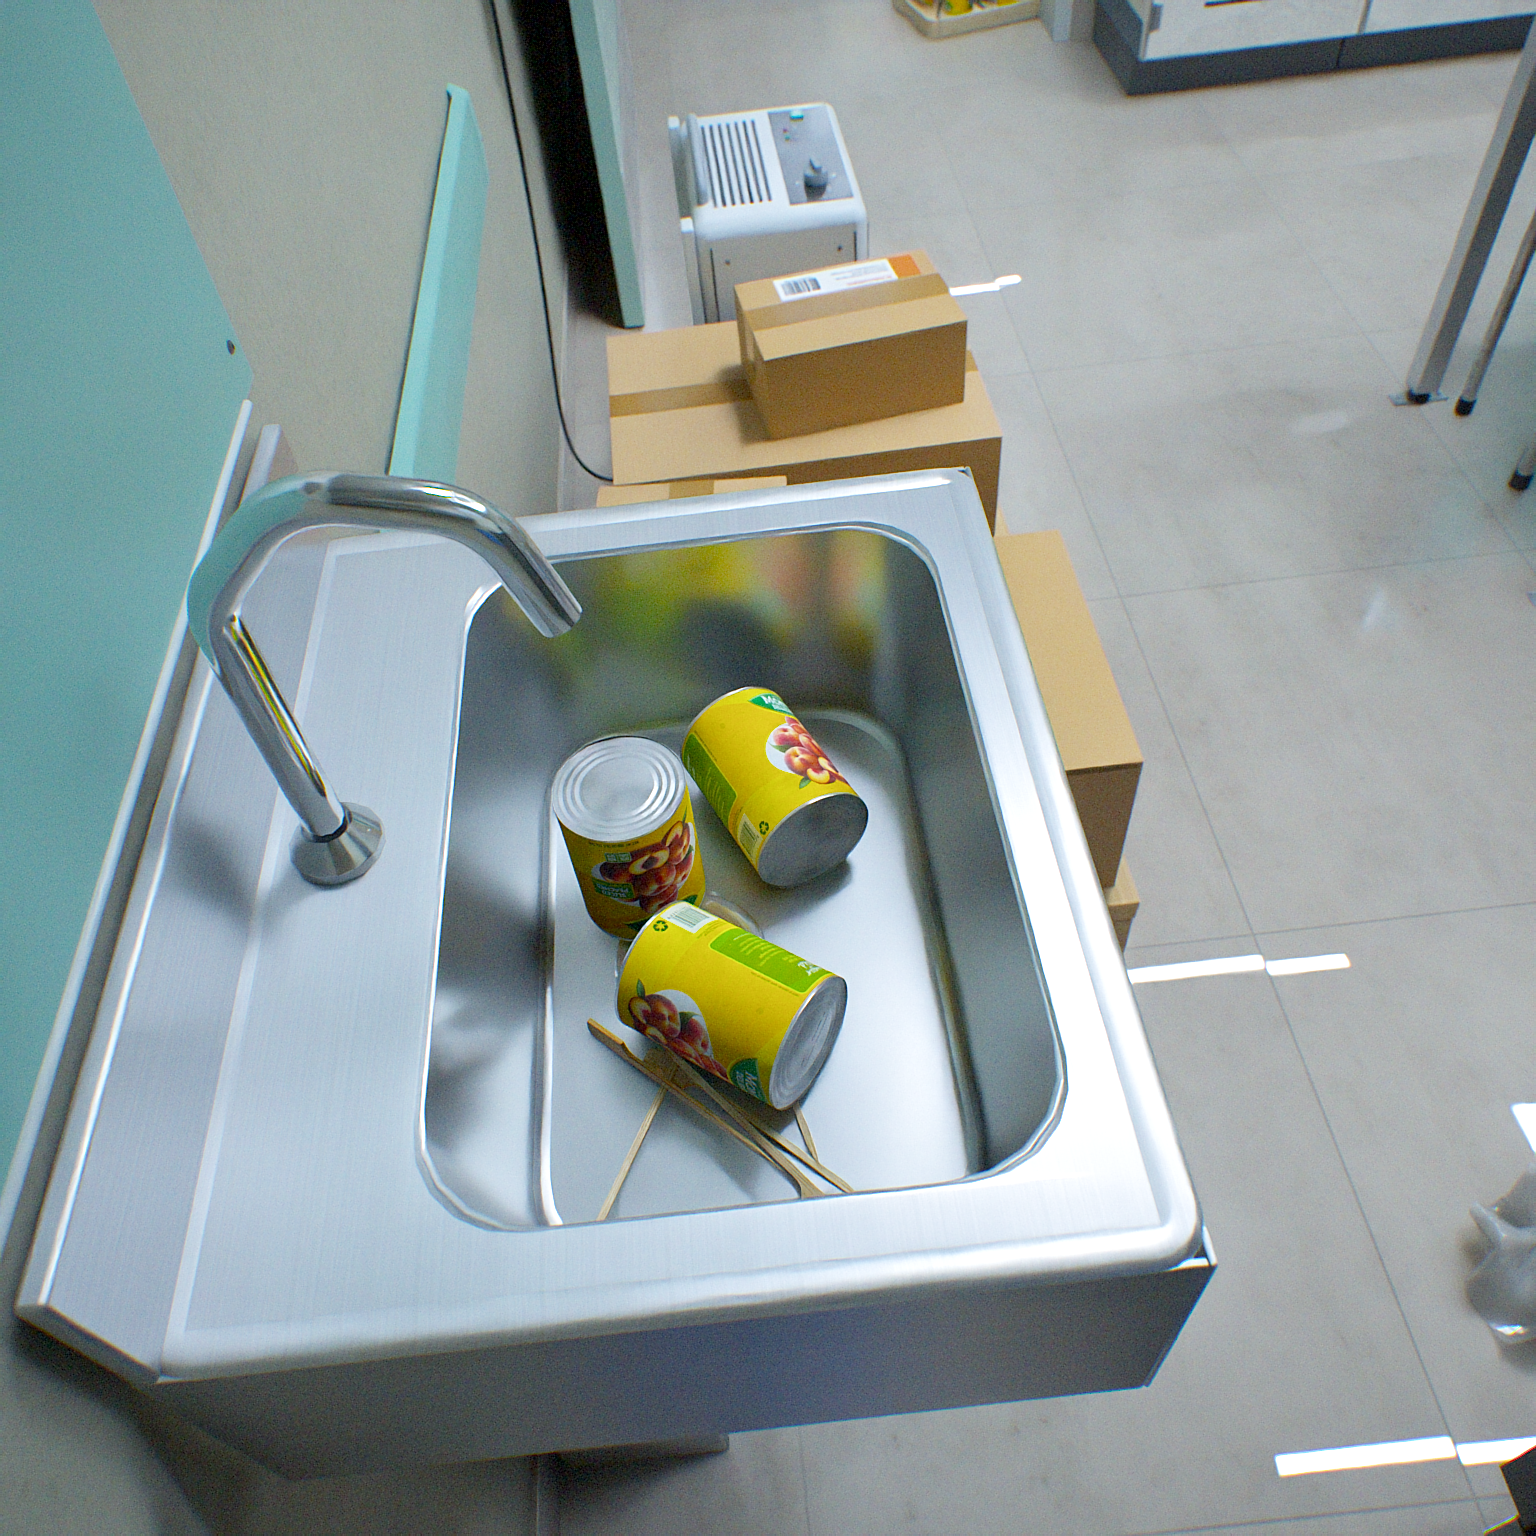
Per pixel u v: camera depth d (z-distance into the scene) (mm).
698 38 3407
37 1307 425
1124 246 2566
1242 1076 1428
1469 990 1472
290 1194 535
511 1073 674
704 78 3242
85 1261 451
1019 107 2996
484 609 769
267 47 864
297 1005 594
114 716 545
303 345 868
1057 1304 508
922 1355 547
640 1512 1201
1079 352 2344
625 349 1682
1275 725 1745
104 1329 458
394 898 628
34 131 535
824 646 841
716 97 3164
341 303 968
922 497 792
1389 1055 1430
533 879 780
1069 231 2620
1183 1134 1391
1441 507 1998
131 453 588
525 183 1780
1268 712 1761
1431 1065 1418
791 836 744
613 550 785
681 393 1607
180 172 695
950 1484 1195
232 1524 579
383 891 632
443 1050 592
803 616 825
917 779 805
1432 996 1471
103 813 527
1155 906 1578
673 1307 492
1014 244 2605
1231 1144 1379
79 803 510
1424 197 2593
